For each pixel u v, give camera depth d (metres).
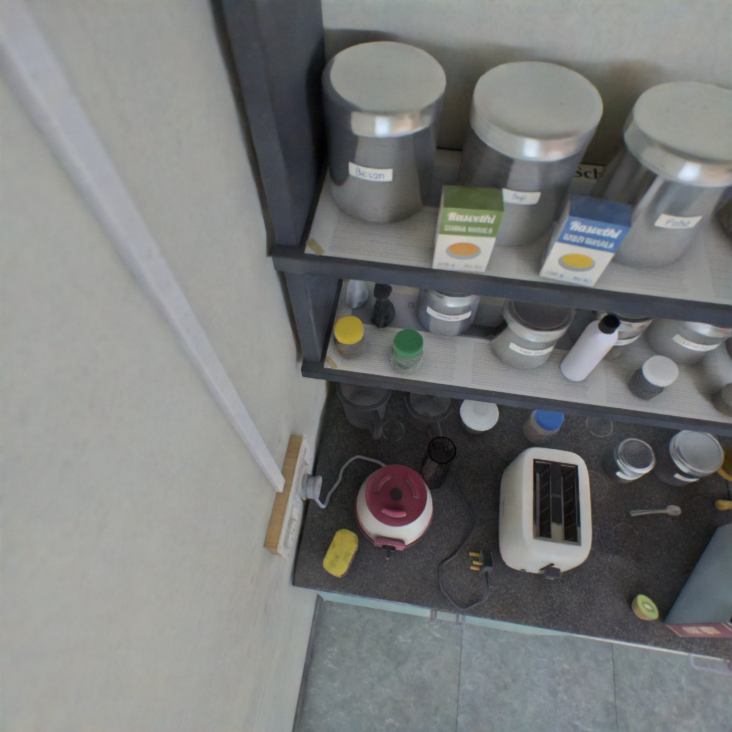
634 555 1.241
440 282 0.648
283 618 1.211
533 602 1.189
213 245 0.506
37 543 0.306
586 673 1.826
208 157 0.467
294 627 1.409
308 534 1.259
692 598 1.134
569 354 0.896
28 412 0.284
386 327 0.981
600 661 1.844
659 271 0.644
